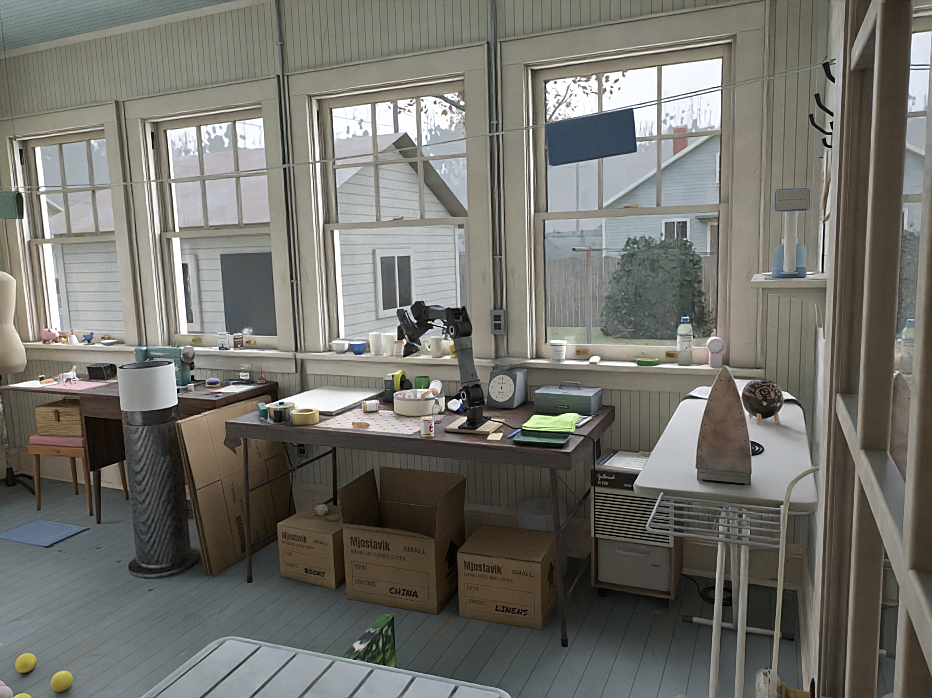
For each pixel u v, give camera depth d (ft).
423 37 10.639
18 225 14.836
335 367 12.059
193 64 12.437
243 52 11.979
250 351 12.581
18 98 14.328
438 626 8.868
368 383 11.901
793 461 5.618
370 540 9.349
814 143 8.688
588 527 10.617
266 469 11.714
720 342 9.391
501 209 10.425
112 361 14.221
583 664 7.965
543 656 8.146
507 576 8.751
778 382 9.318
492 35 10.140
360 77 11.087
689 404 7.708
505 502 11.180
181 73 12.572
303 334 12.197
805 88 8.720
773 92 8.867
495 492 11.226
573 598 9.466
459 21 10.378
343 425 9.393
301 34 11.477
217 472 10.738
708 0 9.017
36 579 10.542
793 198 6.589
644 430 10.125
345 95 11.658
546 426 8.893
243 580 10.297
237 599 9.731
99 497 12.644
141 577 10.467
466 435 8.701
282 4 11.542
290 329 12.320
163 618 9.280
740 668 6.511
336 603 9.533
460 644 8.448
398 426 9.242
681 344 9.587
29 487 14.387
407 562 9.186
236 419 9.947
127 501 13.829
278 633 8.822
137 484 10.394
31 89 14.142
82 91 13.593
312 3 11.317
